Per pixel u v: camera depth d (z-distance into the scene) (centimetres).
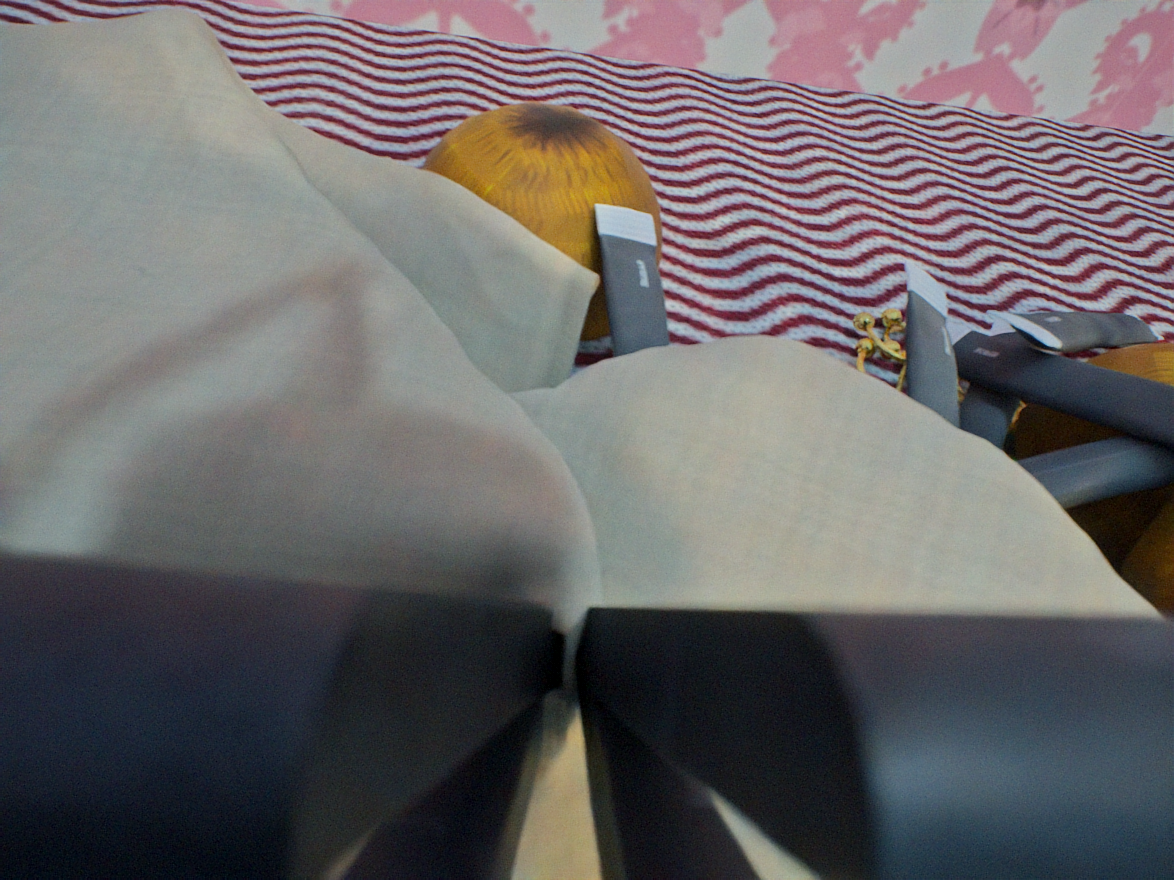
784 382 11.8
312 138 17.4
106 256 12.7
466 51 23.9
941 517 10.7
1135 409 12.3
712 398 11.6
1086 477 12.3
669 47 26.1
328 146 17.2
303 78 20.6
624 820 6.5
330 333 11.1
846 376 12.2
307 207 13.9
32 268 12.1
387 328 11.6
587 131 15.0
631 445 11.4
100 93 14.9
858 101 28.1
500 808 6.6
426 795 6.7
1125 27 28.6
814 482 11.1
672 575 10.7
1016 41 28.2
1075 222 25.0
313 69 21.1
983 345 15.6
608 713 7.9
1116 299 22.1
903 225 22.4
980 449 11.3
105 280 12.2
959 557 10.4
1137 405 12.3
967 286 20.8
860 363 16.9
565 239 14.2
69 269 12.3
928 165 25.6
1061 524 10.6
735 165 22.6
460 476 9.3
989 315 20.0
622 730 7.6
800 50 27.0
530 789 7.8
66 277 12.1
